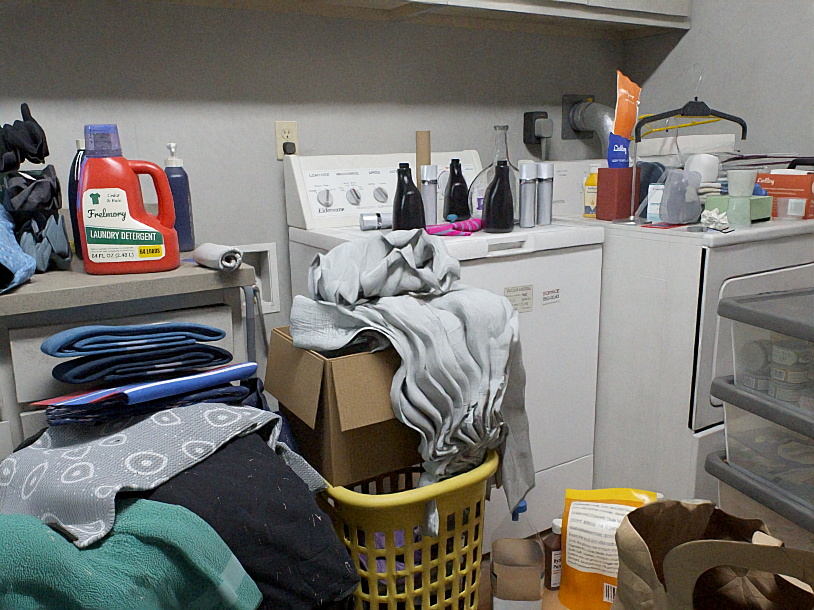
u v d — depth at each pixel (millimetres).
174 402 1147
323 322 1271
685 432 1798
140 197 1395
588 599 1698
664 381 1833
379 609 1431
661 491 1895
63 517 931
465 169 2321
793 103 2214
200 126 1965
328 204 2035
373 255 1305
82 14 1761
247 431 1154
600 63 2705
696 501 1723
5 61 1695
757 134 2331
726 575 829
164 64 1885
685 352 1763
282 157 2102
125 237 1362
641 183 2043
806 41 2153
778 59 2235
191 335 1260
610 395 2009
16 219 1535
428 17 2267
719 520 831
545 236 1797
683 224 1841
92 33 1781
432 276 1346
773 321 1276
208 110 1968
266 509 1024
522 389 1436
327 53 2119
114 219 1351
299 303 1273
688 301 1734
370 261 1299
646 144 2100
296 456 1265
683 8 2421
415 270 1331
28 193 1367
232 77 1985
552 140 2652
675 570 552
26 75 1724
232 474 1038
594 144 2770
